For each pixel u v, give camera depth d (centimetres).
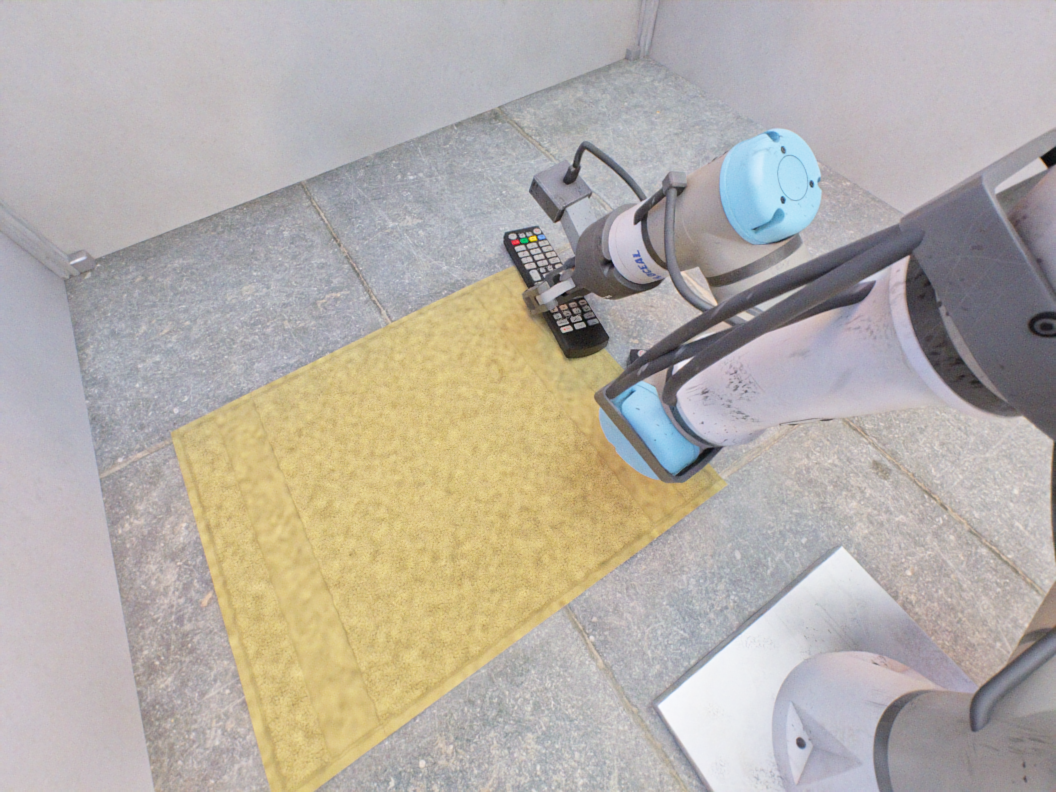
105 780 29.9
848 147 62.6
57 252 56.1
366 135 67.6
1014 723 19.4
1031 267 9.7
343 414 47.1
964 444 44.4
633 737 33.6
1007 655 35.6
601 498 42.1
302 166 65.8
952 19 48.3
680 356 19.7
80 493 41.3
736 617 37.4
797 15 60.1
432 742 33.7
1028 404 10.9
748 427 22.5
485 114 74.7
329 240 60.7
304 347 52.0
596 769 32.7
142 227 60.3
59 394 45.8
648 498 42.0
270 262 58.9
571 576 38.8
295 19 53.5
